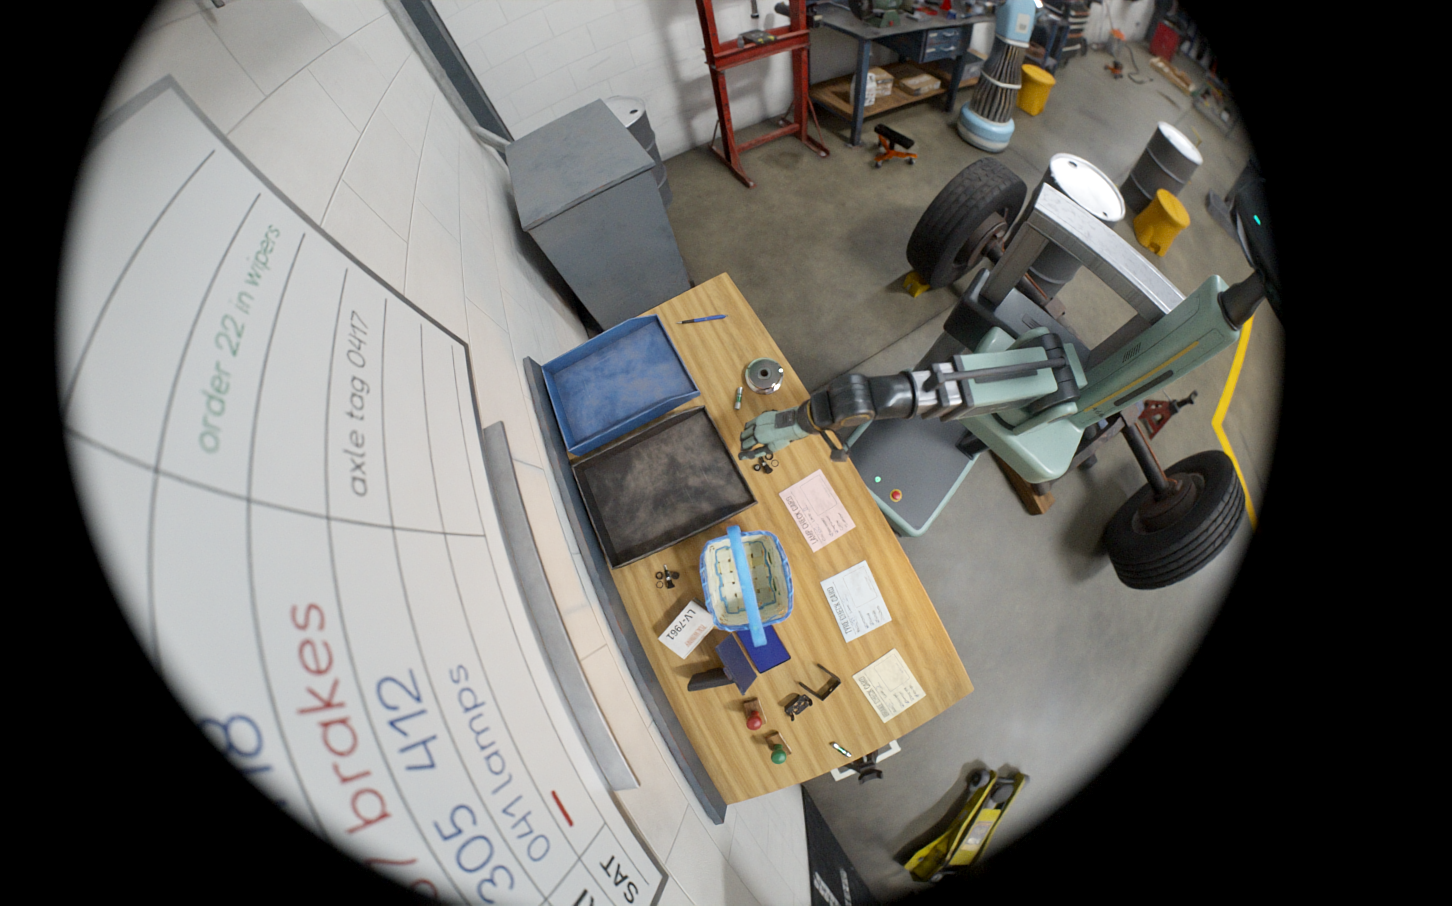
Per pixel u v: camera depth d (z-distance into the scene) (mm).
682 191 2610
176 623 69
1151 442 1059
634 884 164
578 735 350
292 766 71
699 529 720
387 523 325
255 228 277
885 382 559
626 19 1846
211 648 83
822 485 756
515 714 298
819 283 2027
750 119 2799
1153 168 1303
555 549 668
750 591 507
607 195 1313
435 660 266
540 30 1715
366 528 294
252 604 136
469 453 553
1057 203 496
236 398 207
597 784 295
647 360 992
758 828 464
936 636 537
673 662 642
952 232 1359
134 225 116
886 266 1978
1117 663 629
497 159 1911
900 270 1945
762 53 1907
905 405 540
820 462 782
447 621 317
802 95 2263
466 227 1046
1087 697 620
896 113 2597
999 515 1258
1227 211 1162
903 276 1924
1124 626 713
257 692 93
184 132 168
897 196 2190
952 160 2241
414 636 265
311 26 446
